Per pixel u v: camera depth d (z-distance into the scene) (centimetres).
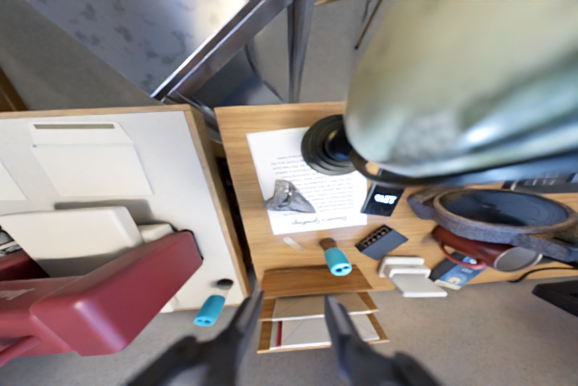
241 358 6.4
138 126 19.7
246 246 49.3
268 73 77.8
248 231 27.5
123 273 14.8
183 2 19.0
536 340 24.8
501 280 35.7
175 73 21.7
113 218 18.0
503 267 22.3
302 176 24.2
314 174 24.1
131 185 22.0
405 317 29.7
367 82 5.0
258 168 23.4
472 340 25.3
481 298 32.8
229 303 32.9
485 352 23.6
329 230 28.3
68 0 18.5
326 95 82.5
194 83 25.1
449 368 22.0
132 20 19.4
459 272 30.7
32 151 20.3
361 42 74.9
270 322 25.5
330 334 8.0
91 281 13.4
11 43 69.3
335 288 25.5
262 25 23.5
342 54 76.3
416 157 5.4
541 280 36.6
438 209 21.5
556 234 14.3
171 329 29.9
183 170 22.1
